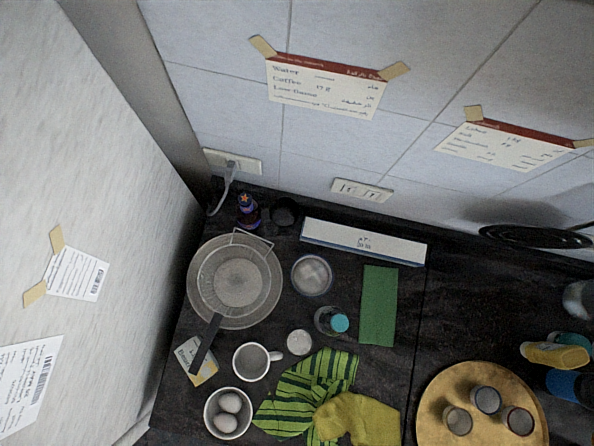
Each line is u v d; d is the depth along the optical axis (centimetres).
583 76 35.1
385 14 33.4
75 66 36.5
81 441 58.2
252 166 76.5
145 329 76.9
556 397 89.1
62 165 38.0
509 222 76.8
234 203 96.3
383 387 88.1
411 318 91.8
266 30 38.8
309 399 86.4
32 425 43.6
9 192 31.8
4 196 31.4
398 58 38.4
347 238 89.8
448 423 85.7
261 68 45.2
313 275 88.9
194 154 82.2
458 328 91.7
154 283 75.8
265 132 61.9
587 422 88.2
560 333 89.0
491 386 88.7
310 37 38.3
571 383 79.6
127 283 61.9
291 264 93.5
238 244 83.8
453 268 94.9
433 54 36.7
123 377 70.4
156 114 66.6
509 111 42.5
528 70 36.0
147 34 45.1
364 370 88.8
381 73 41.0
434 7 31.6
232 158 74.6
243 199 73.1
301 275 89.4
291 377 87.5
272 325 90.2
